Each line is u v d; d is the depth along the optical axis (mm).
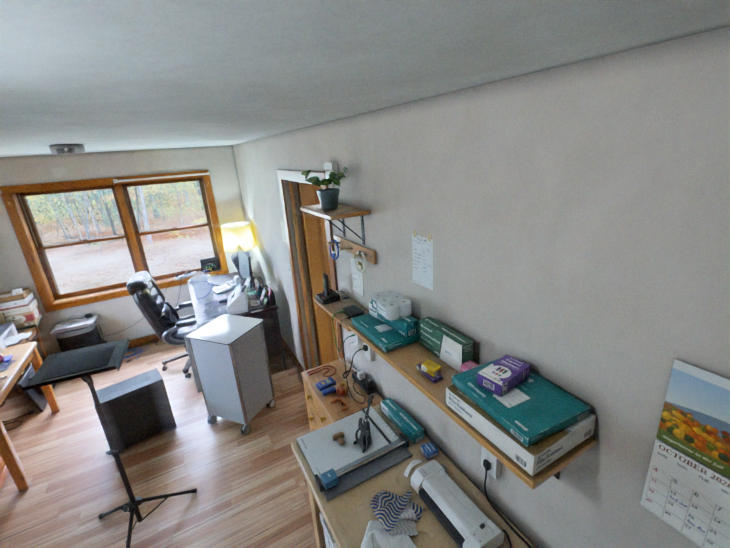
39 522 2418
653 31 597
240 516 2367
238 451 2891
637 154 750
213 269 4949
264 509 2403
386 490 1479
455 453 1585
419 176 1402
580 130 839
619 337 860
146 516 2323
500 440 928
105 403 2807
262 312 3640
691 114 662
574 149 861
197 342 2940
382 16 446
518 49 657
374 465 1586
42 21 392
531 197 989
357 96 1108
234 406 3022
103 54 522
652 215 749
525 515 1275
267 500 2464
